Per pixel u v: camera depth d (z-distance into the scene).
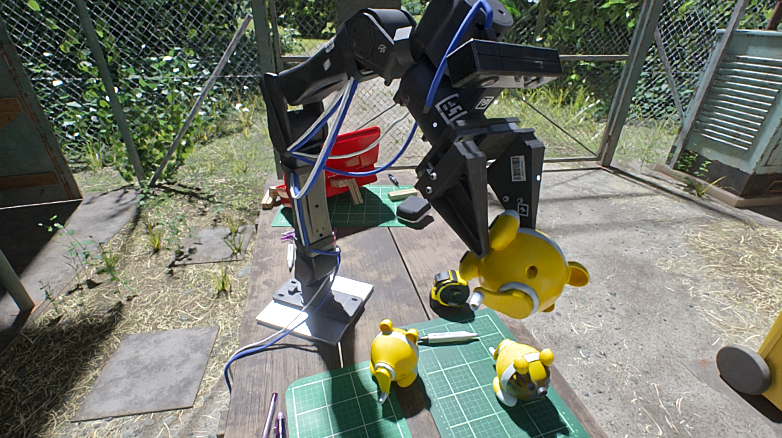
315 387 0.622
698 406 1.476
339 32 0.420
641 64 3.326
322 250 0.691
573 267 0.357
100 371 1.585
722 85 3.096
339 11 2.795
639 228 2.712
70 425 1.377
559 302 2.001
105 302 1.958
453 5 0.317
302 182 0.616
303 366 0.662
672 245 2.516
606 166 3.815
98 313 1.887
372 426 0.565
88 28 2.505
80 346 1.701
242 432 0.557
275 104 0.561
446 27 0.326
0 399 1.466
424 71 0.370
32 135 2.678
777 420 1.423
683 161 3.488
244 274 2.181
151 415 1.415
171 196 3.084
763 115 2.814
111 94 2.722
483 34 0.304
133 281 2.112
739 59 2.954
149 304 1.949
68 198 2.947
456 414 0.583
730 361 1.538
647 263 2.328
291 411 0.584
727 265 2.320
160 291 2.035
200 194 3.124
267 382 0.633
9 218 2.716
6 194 2.799
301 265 0.704
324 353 0.688
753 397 1.508
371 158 1.192
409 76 0.377
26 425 1.375
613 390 1.534
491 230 0.333
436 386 0.627
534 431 0.561
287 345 0.704
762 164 2.888
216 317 1.872
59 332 1.773
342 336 0.722
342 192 1.185
